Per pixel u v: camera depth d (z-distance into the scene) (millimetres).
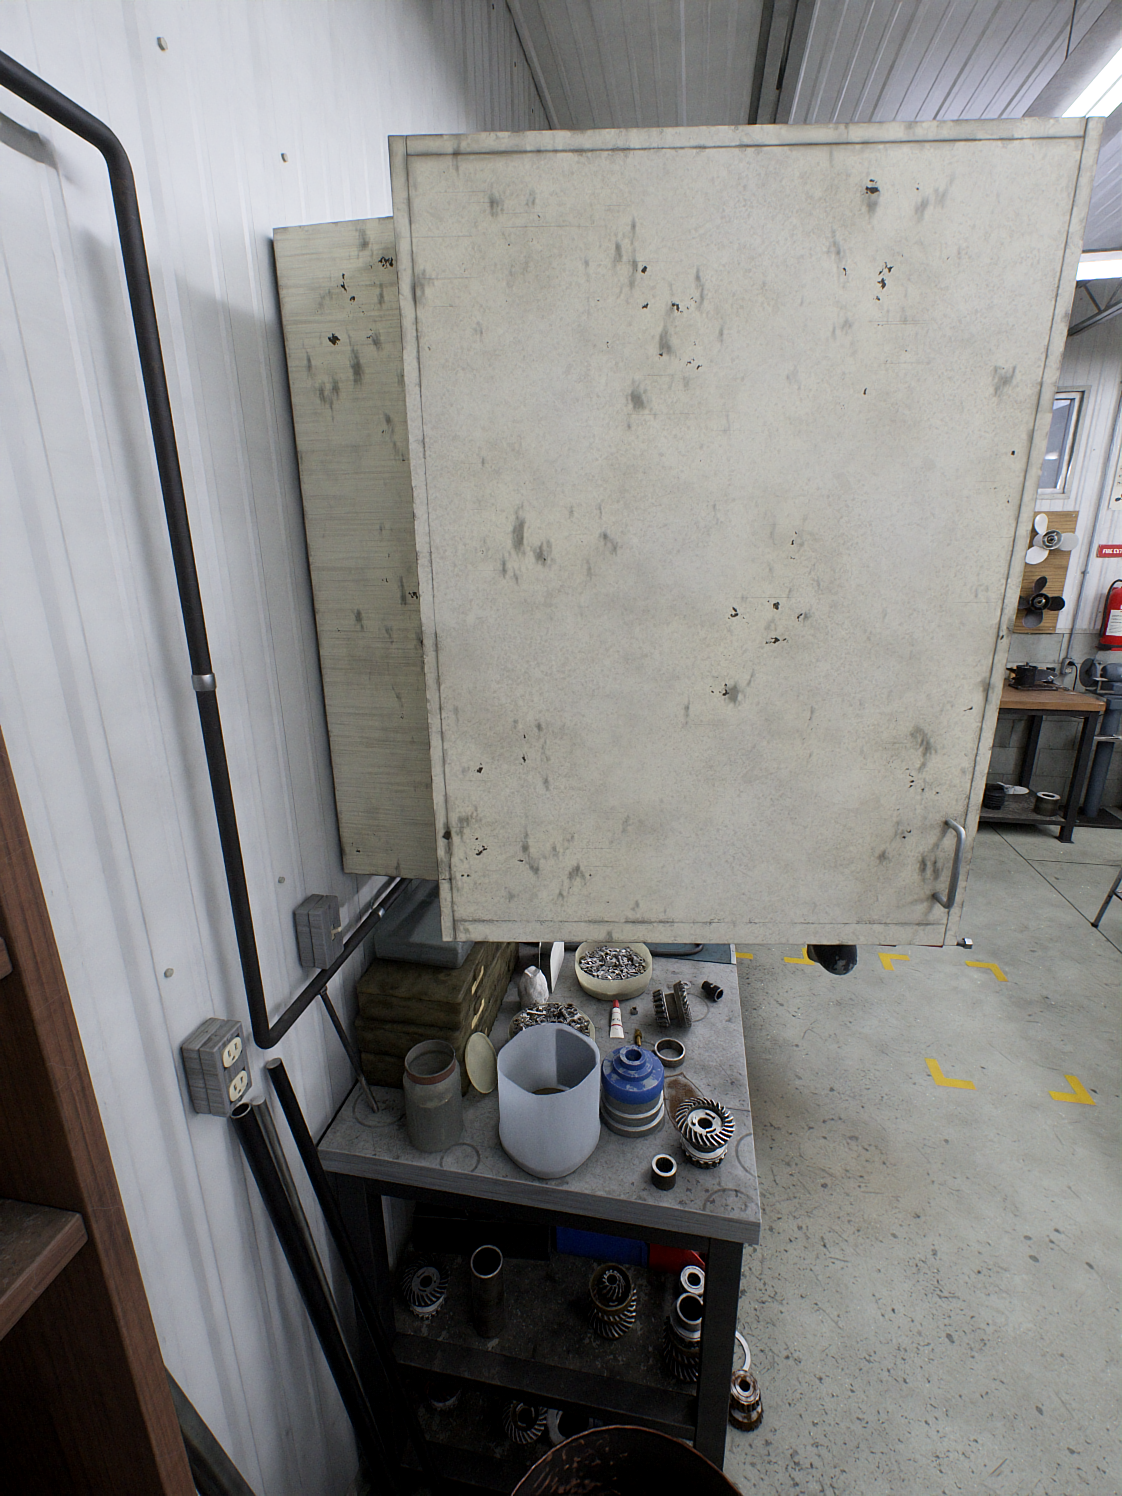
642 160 696
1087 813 4524
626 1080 1097
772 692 851
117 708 704
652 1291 1343
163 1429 398
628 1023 1365
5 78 520
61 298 623
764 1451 1413
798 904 935
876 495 781
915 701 849
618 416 765
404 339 749
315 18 992
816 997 2808
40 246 601
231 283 845
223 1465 576
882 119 2433
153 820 759
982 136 682
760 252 716
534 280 730
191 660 754
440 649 848
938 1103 2277
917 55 2111
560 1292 1343
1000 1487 1356
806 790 887
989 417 755
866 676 842
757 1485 1362
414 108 1340
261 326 902
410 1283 1298
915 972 2963
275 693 969
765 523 794
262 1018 892
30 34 581
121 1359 371
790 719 860
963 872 914
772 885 928
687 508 791
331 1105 1183
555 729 873
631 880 932
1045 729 4697
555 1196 1026
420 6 1341
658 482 784
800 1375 1540
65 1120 325
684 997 1324
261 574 926
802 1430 1445
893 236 709
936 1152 2096
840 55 2108
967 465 770
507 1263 1398
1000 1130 2171
